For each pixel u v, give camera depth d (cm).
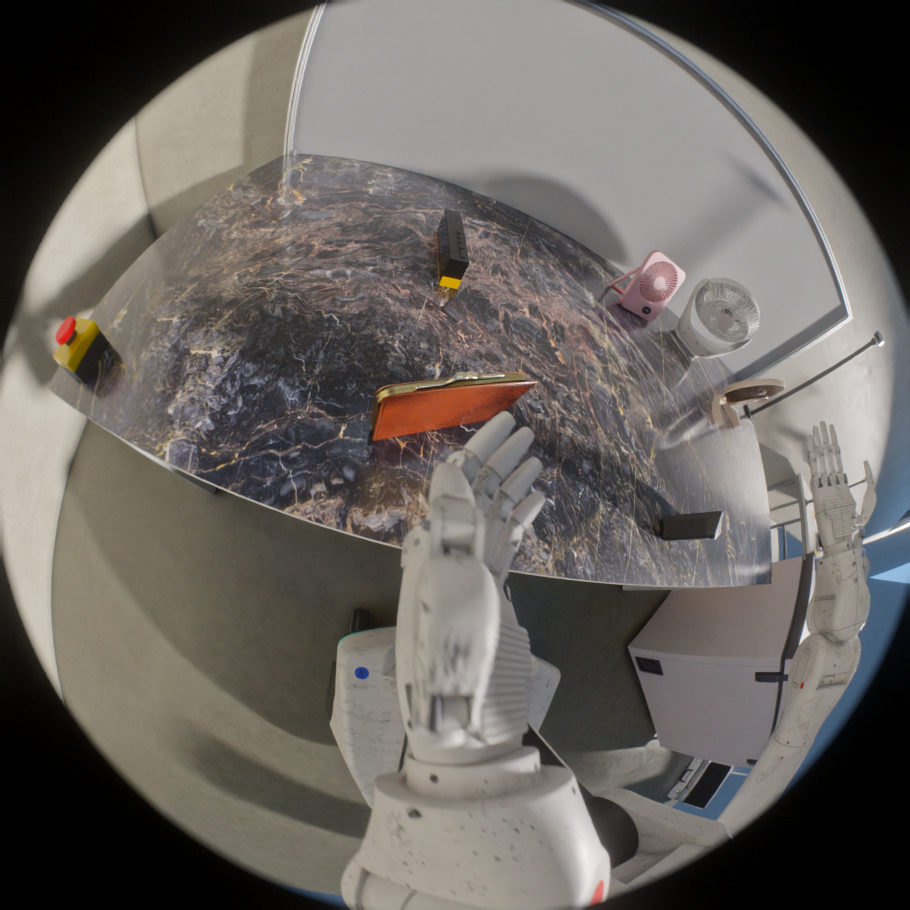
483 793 5.3
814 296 37.4
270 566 77.9
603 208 52.4
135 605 50.5
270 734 54.9
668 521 37.6
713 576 41.8
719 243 46.0
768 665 43.3
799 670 11.9
